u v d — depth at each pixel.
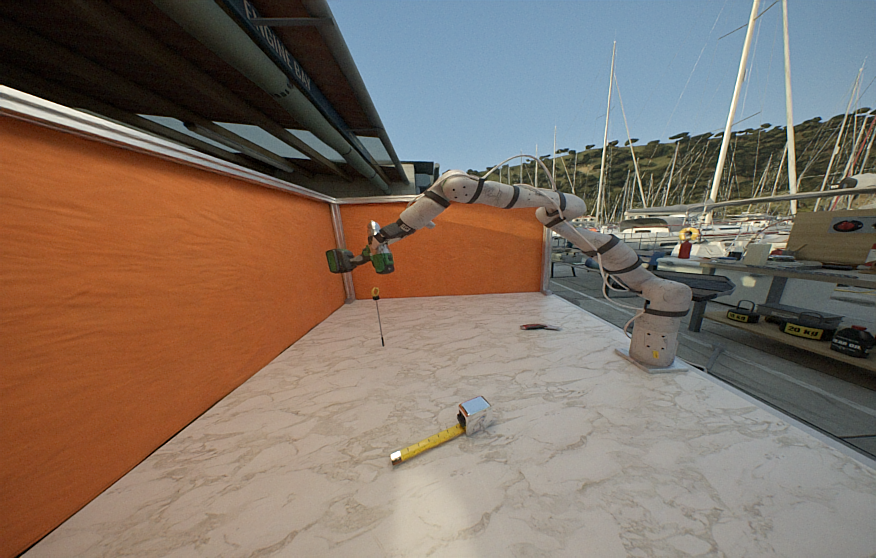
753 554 0.270
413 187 3.651
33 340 0.315
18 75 1.342
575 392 0.545
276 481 0.372
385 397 0.554
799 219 1.711
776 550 0.272
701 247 5.924
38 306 0.320
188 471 0.394
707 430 0.432
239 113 1.530
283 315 0.820
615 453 0.396
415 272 1.373
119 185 0.414
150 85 1.440
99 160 0.391
